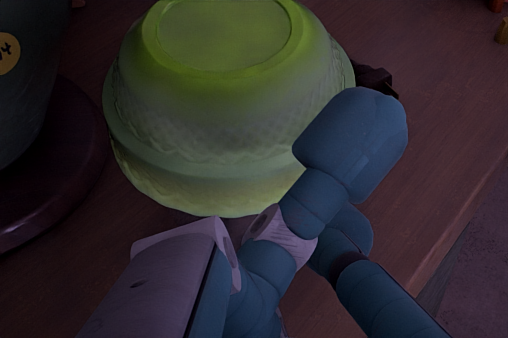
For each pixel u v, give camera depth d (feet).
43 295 1.026
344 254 0.529
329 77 0.840
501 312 4.298
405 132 0.482
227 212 0.826
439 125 1.394
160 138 0.767
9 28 0.795
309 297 1.081
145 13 0.816
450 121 1.406
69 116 1.178
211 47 0.786
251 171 0.787
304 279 1.103
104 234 1.113
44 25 0.866
